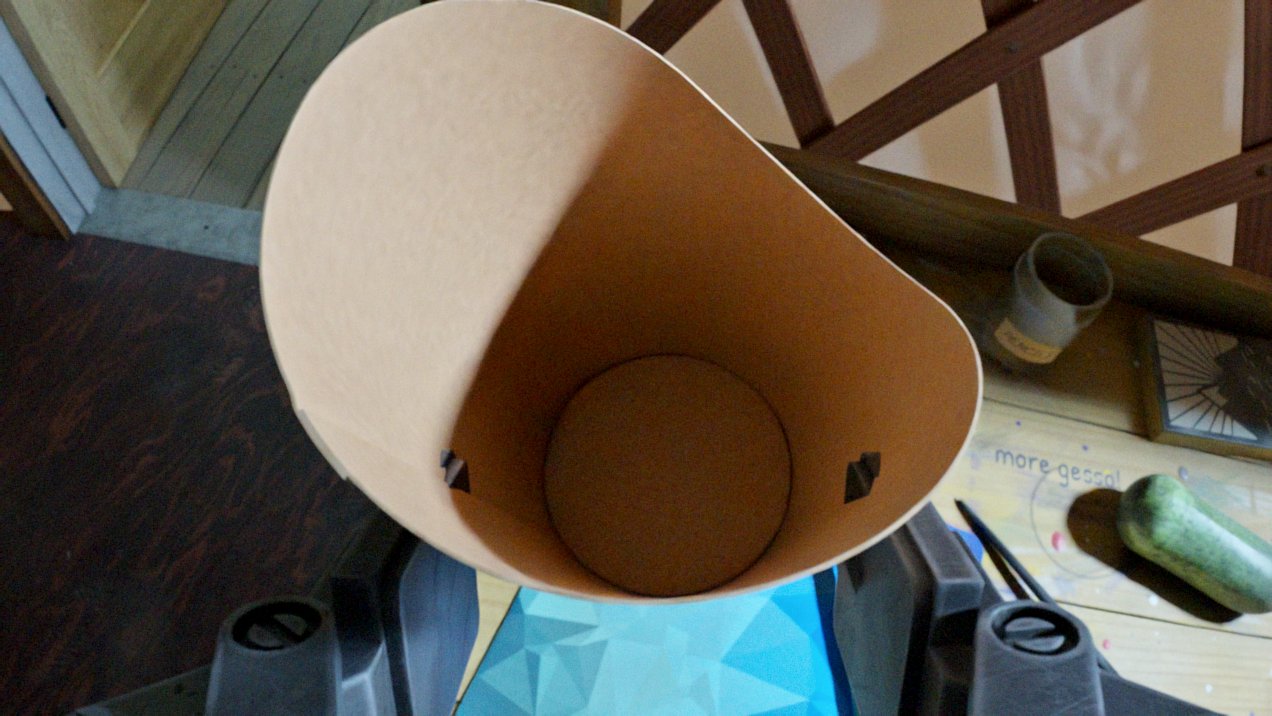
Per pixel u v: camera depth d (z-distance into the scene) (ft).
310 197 0.306
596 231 0.511
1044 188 3.155
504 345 0.522
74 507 4.567
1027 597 1.707
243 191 5.772
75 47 4.888
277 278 0.278
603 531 0.618
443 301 0.434
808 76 3.230
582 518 0.622
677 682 1.580
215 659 0.253
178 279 5.383
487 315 0.488
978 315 2.050
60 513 4.540
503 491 0.505
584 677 1.573
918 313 0.387
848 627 0.398
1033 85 2.825
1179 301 2.043
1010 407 1.928
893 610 0.321
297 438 4.904
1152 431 1.899
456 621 0.384
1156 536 1.649
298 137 0.294
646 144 0.453
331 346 0.310
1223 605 1.711
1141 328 2.023
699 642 1.620
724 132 0.437
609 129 0.438
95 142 5.321
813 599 1.675
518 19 0.357
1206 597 1.719
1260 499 1.848
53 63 4.703
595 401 0.654
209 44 6.511
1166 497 1.650
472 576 0.421
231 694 0.236
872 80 3.228
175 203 5.672
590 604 1.643
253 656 0.256
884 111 3.175
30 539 4.442
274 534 4.611
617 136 0.444
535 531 0.530
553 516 0.623
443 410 0.434
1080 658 0.252
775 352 0.590
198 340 5.172
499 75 0.377
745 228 0.501
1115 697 0.257
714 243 0.527
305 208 0.303
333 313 0.320
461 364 0.468
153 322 5.212
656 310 0.608
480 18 0.346
